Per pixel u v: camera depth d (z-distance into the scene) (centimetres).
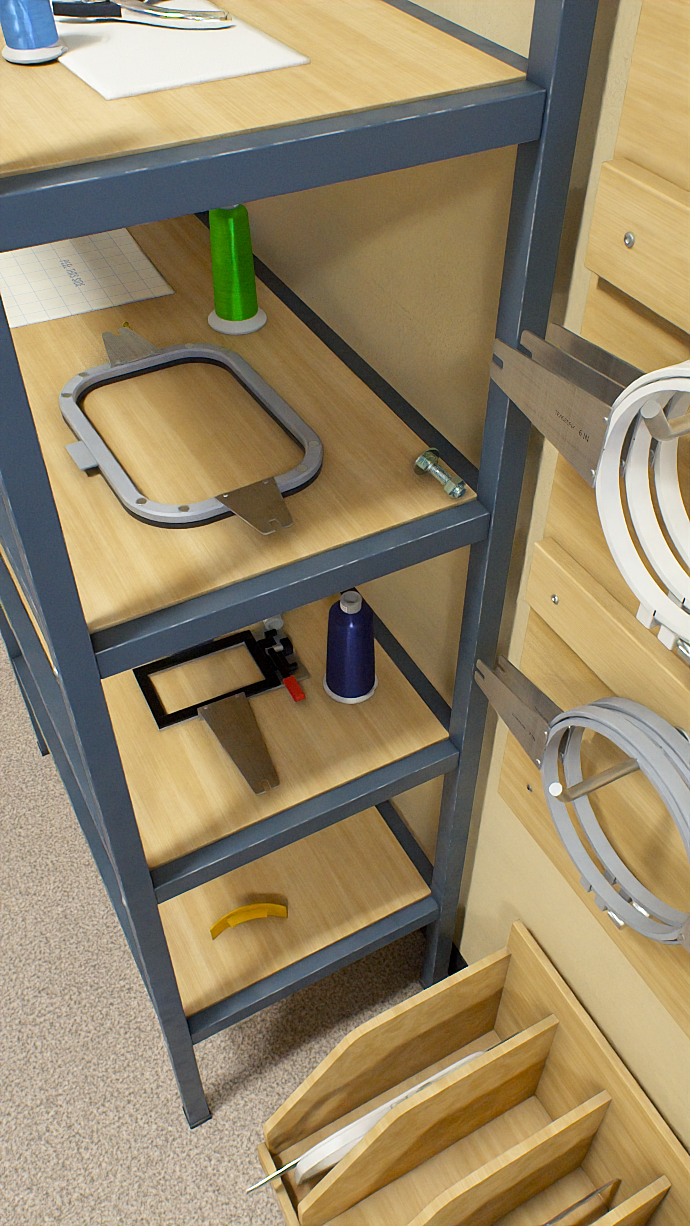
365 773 116.2
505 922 137.3
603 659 84.2
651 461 66.6
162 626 82.6
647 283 65.1
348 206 108.8
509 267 78.3
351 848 150.4
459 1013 135.1
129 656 82.4
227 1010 133.2
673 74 60.2
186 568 87.3
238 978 136.1
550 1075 132.7
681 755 75.9
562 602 86.9
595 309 73.2
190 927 141.3
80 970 166.2
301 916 142.6
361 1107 138.9
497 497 91.9
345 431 102.1
